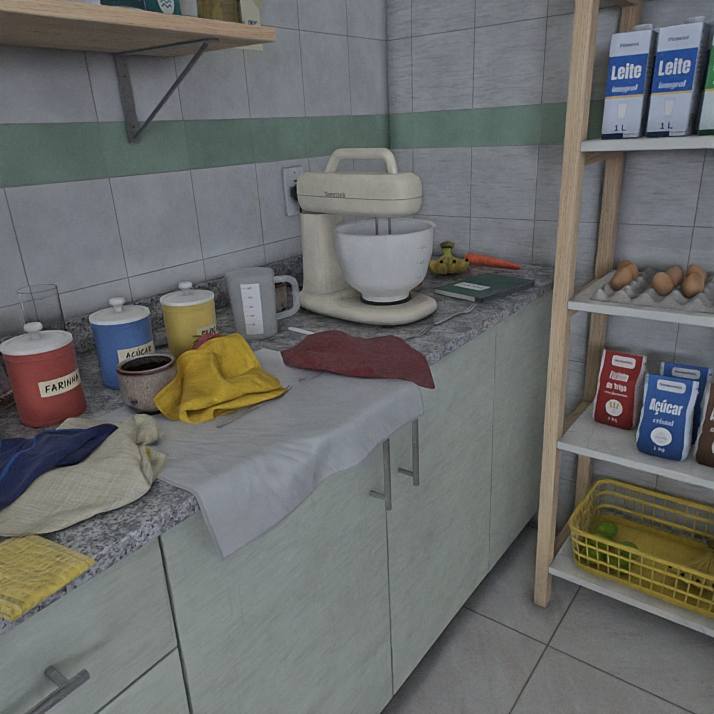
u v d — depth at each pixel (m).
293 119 1.608
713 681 1.499
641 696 1.467
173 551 0.768
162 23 0.939
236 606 0.881
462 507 1.472
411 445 1.214
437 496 1.350
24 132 1.096
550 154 1.681
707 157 1.475
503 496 1.685
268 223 1.601
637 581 1.611
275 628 0.964
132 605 0.733
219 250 1.487
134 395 0.915
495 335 1.449
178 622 0.797
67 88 1.142
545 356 1.759
